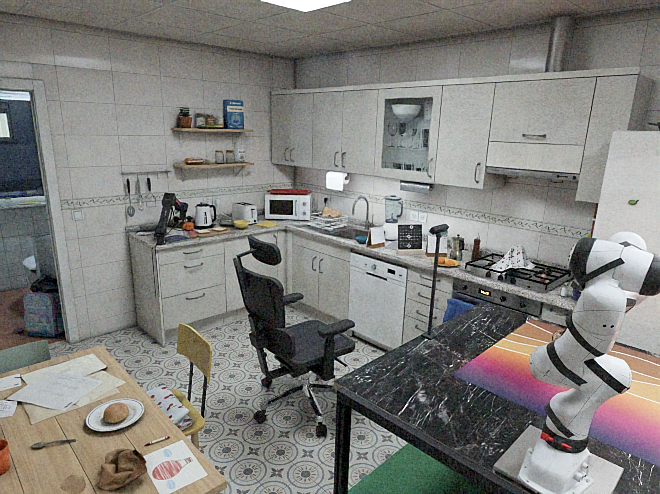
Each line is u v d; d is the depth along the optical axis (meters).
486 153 3.027
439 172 3.318
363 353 3.755
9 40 3.086
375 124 3.683
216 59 4.144
